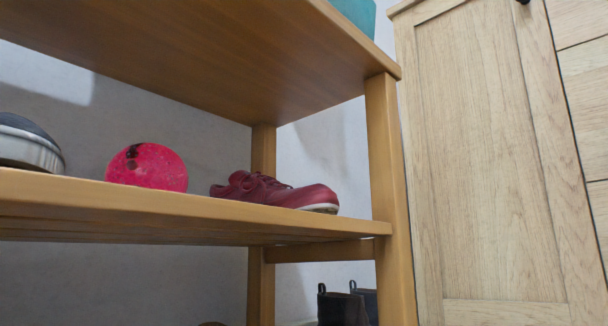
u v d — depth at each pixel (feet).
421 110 2.637
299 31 1.182
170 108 1.714
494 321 2.073
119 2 1.030
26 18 1.084
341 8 1.339
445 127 2.518
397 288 1.233
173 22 1.121
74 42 1.204
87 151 1.396
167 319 1.520
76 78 1.413
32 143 0.571
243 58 1.326
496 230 2.179
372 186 1.378
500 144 2.256
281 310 2.031
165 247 1.570
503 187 2.198
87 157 1.392
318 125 2.645
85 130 1.404
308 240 1.400
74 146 1.364
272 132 1.940
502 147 2.244
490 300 2.125
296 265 2.193
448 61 2.596
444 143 2.501
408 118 2.697
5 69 1.241
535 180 2.091
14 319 1.141
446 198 2.419
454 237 2.336
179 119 1.741
